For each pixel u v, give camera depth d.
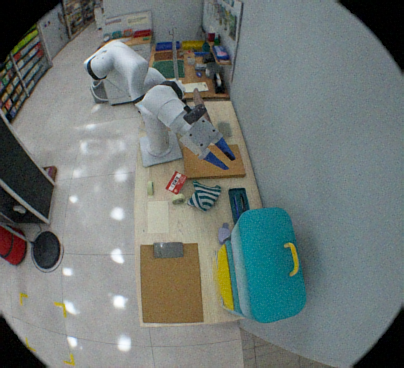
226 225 0.874
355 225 0.354
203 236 0.852
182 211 0.900
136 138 2.250
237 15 0.807
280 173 0.727
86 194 1.905
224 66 1.259
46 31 2.885
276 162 0.751
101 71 0.545
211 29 1.464
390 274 0.231
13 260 1.389
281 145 0.694
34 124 2.417
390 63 0.177
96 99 2.501
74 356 1.129
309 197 0.547
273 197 0.805
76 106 2.557
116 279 1.552
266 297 0.400
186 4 1.668
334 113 0.389
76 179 1.980
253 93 0.882
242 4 0.717
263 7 0.553
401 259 0.209
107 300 1.456
